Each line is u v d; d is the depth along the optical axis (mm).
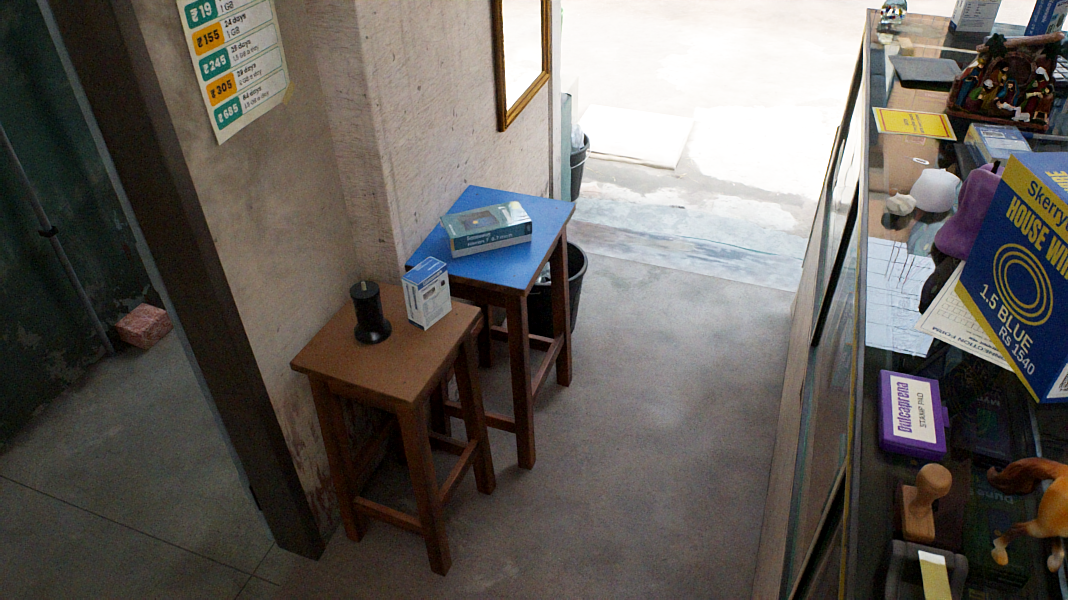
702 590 1593
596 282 2428
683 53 4642
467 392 1560
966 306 873
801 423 1329
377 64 1301
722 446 1895
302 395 1476
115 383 2118
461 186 1764
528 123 2125
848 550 634
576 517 1744
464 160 1749
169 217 1088
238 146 1153
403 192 1494
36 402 2019
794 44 4725
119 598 1601
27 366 1971
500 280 1505
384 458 1891
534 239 1613
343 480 1559
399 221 1503
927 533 625
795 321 2049
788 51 4630
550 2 2126
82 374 2149
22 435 1970
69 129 1948
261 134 1199
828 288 1388
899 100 1315
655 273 2458
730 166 3527
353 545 1698
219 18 1055
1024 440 718
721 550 1666
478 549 1684
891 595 566
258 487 1536
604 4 5406
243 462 1490
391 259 1537
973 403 758
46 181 1915
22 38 1768
